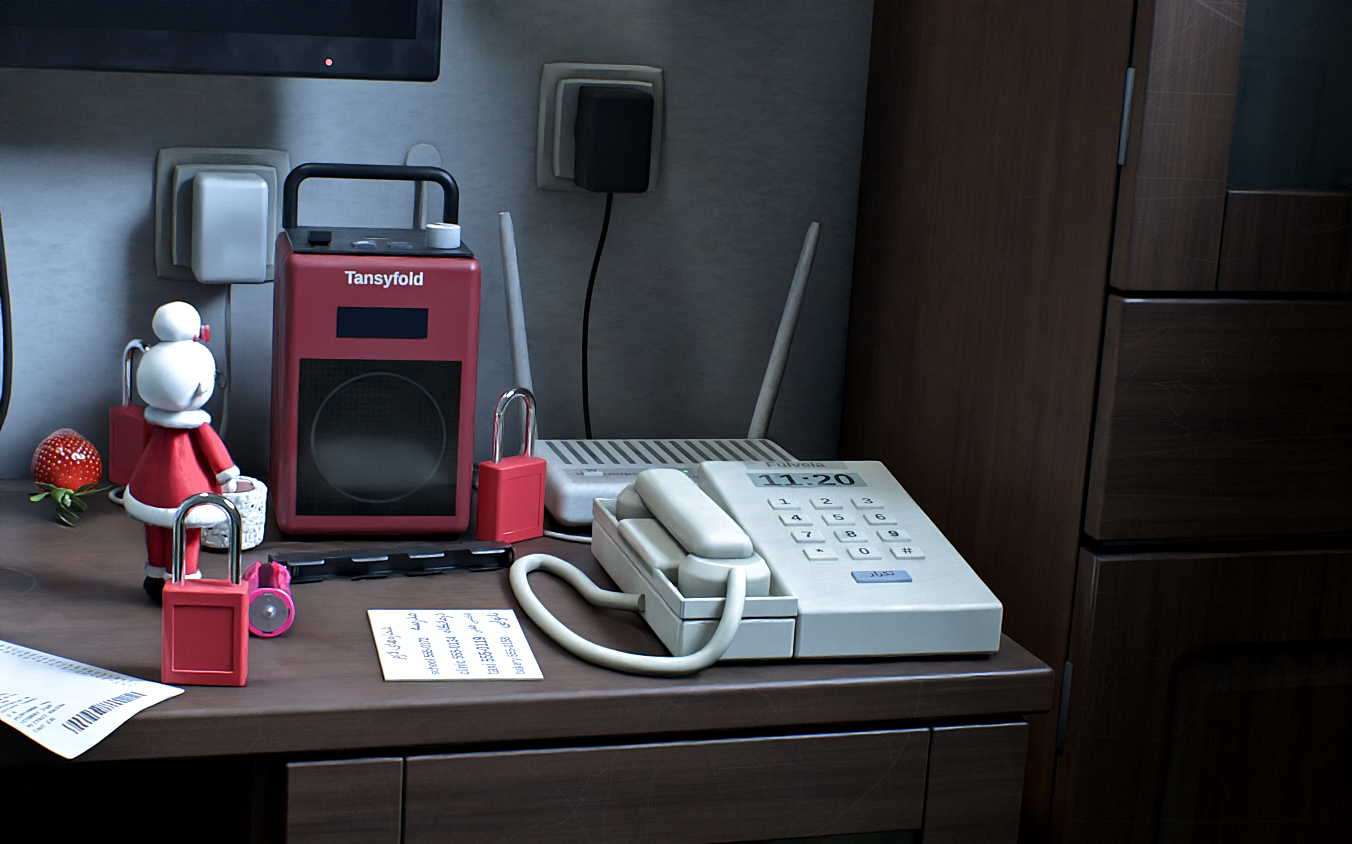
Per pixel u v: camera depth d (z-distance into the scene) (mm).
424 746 1054
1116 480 1209
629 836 1096
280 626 1120
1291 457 1239
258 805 1058
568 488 1328
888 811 1137
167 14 1271
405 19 1312
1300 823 1298
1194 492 1225
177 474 1130
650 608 1159
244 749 1028
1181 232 1186
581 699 1072
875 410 1492
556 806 1081
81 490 1296
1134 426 1204
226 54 1286
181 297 1417
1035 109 1273
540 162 1462
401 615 1163
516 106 1454
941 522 1397
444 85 1437
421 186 1447
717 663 1125
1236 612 1251
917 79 1424
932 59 1402
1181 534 1229
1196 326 1202
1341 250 1219
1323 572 1263
